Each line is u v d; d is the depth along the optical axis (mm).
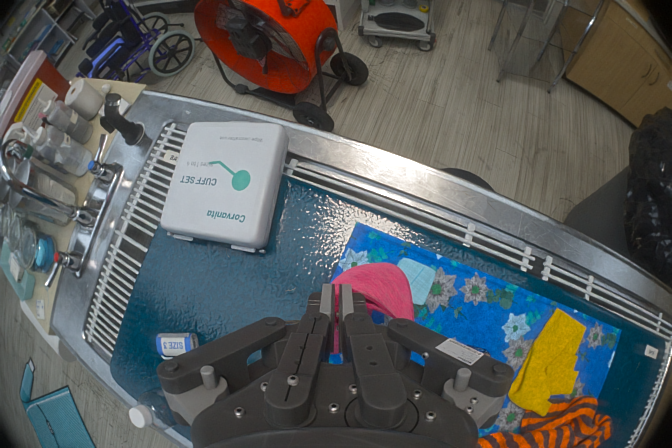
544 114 1453
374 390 80
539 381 352
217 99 1706
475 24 1651
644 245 529
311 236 471
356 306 157
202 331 457
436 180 499
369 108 1568
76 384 1403
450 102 1528
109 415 1337
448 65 1586
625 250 695
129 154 592
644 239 528
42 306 540
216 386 98
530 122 1452
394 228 460
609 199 812
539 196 1358
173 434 446
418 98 1553
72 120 551
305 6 1014
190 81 1779
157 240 502
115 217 560
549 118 1444
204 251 486
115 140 609
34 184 439
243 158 453
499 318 406
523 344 391
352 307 148
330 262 459
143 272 492
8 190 430
